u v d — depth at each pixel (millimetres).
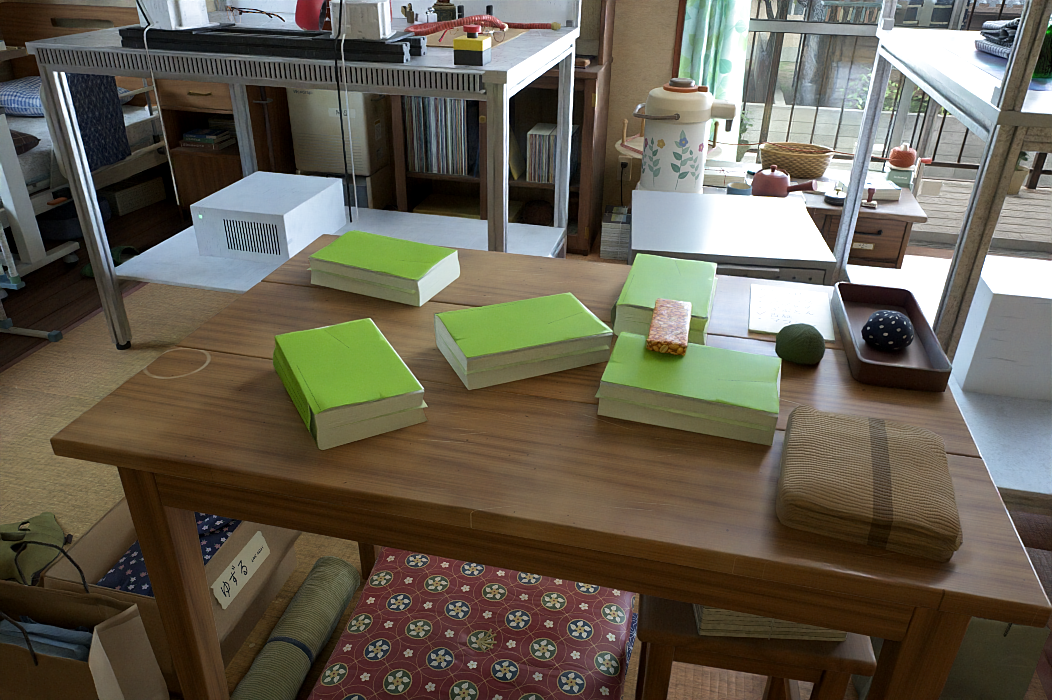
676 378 813
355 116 3114
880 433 736
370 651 1196
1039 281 1726
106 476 1829
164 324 2511
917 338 981
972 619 1162
